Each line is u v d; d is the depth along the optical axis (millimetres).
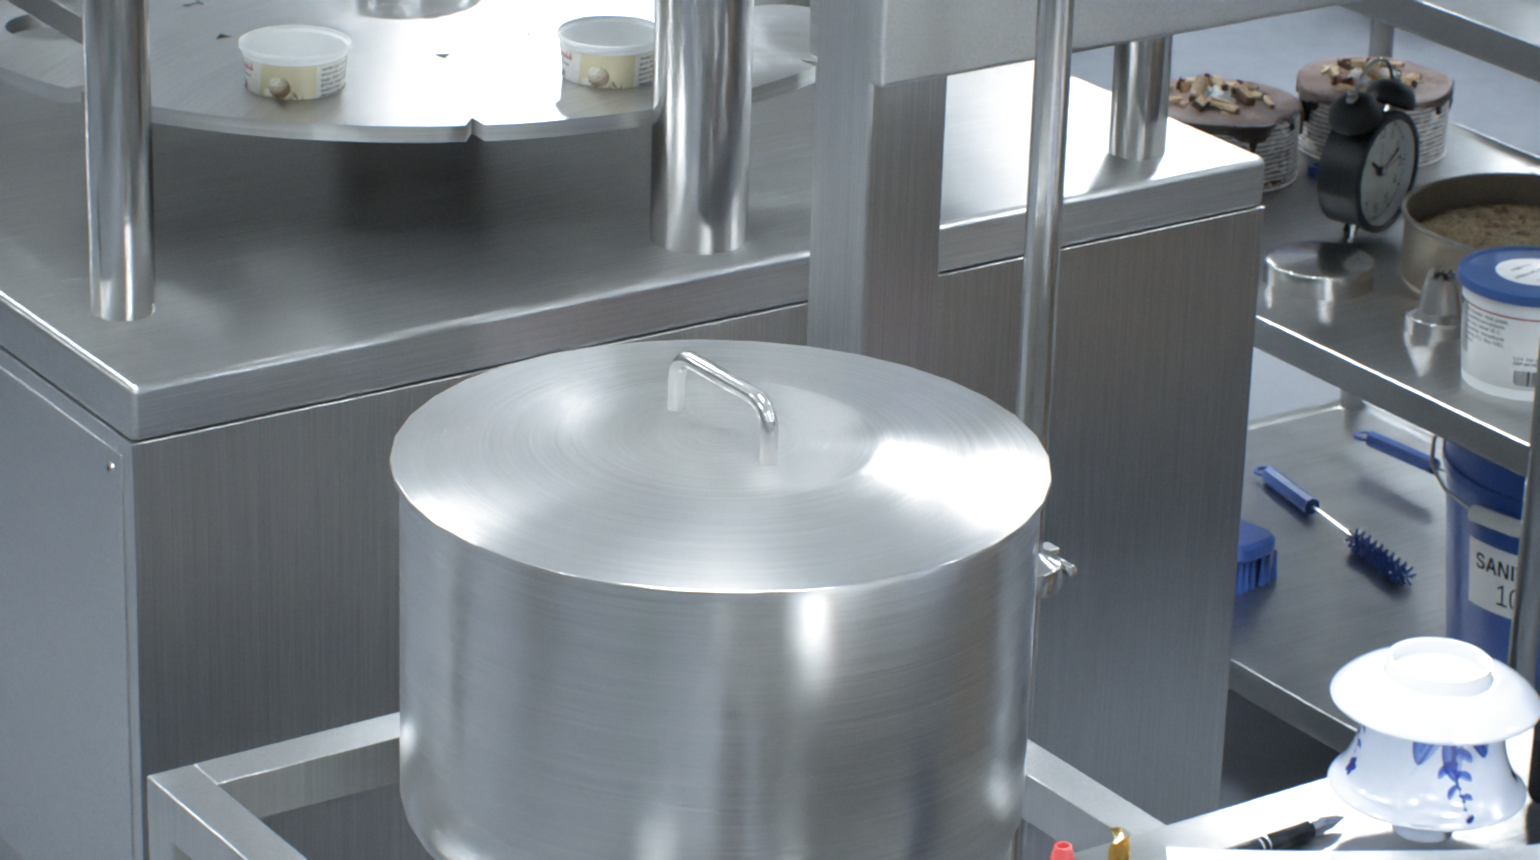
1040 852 3500
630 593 2273
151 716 2981
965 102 3497
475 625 2332
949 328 3267
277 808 2593
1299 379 5287
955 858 2389
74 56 3245
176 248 3135
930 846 2369
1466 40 3696
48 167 3290
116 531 2944
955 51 2752
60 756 3097
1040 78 2623
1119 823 2548
